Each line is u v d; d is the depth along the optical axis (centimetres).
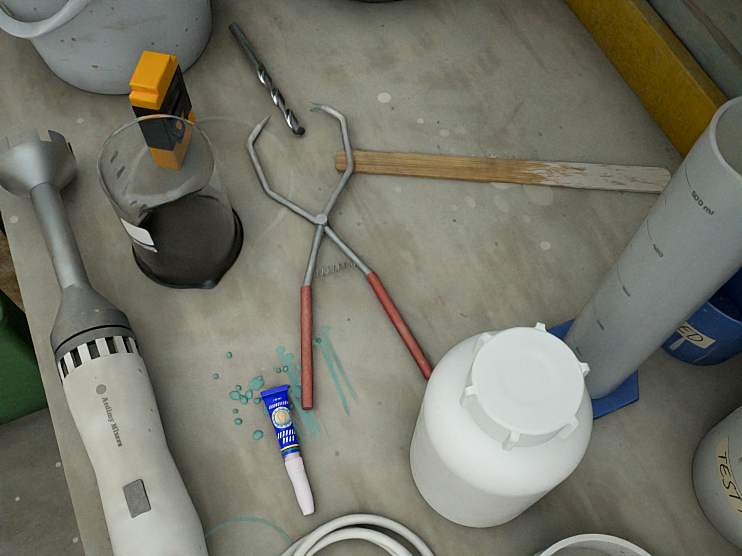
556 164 65.8
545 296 60.4
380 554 51.3
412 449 51.2
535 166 65.6
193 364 57.3
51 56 65.3
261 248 62.0
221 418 55.4
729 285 59.4
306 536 51.2
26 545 132.1
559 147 67.1
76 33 60.6
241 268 61.1
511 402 36.9
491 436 38.7
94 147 66.4
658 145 67.4
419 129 67.8
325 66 71.0
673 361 58.0
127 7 59.2
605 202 64.5
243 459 54.1
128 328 54.5
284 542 51.6
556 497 53.2
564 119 68.5
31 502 135.4
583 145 67.2
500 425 36.6
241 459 54.1
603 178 65.1
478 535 52.0
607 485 53.6
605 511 52.8
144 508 46.6
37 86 69.4
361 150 66.6
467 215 63.7
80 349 51.2
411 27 73.4
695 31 62.2
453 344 58.4
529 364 37.9
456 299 60.1
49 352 57.6
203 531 51.8
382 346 58.2
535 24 73.8
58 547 132.0
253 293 60.1
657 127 68.3
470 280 60.9
